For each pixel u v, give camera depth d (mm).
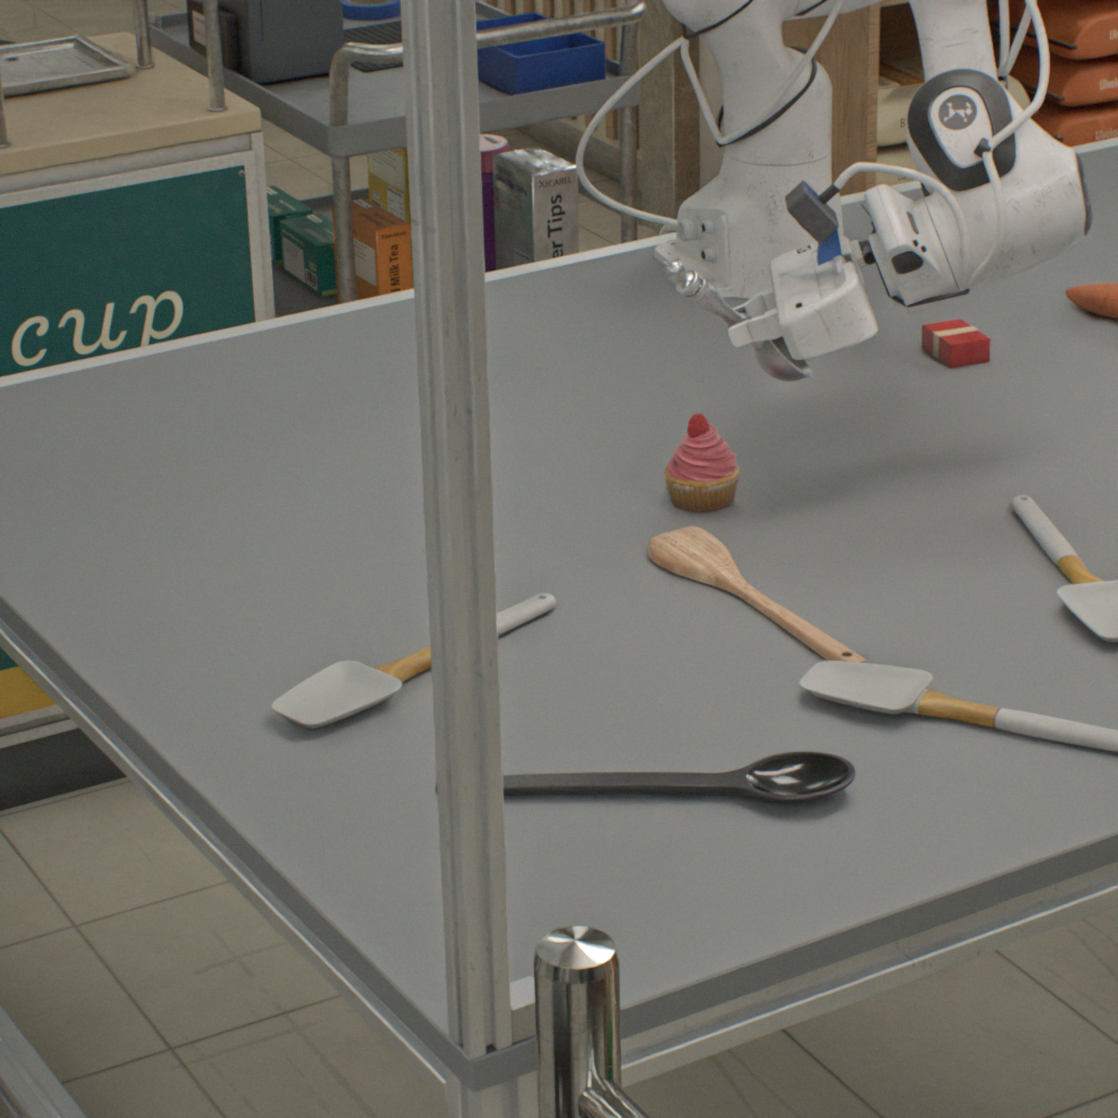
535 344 2944
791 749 2167
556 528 2536
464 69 1559
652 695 2250
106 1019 3331
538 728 2206
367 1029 3301
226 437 2740
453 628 1689
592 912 1968
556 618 2376
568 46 3851
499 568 2465
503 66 3751
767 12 2923
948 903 1985
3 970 3428
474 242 1601
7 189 3468
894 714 2213
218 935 3487
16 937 3493
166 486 2638
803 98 2972
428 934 1947
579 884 2001
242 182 3602
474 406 1640
